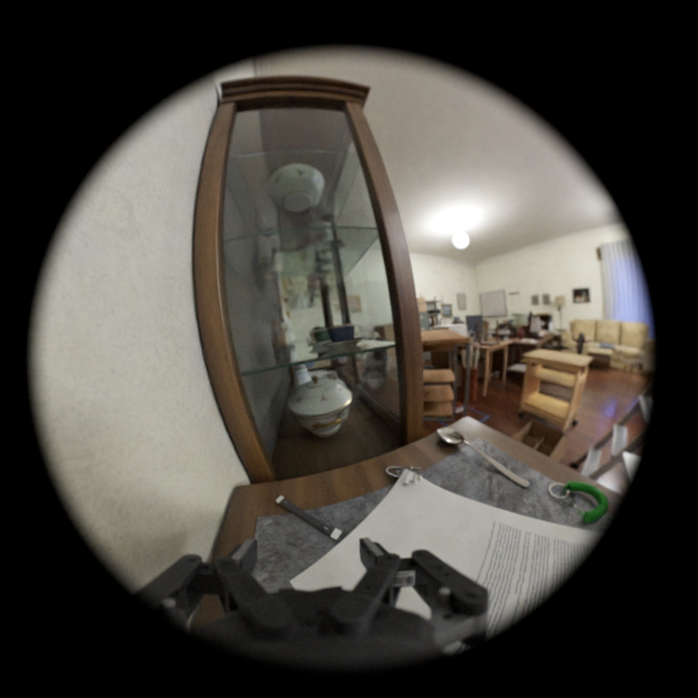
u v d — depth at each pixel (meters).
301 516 0.165
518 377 2.056
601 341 1.281
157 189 0.094
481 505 0.128
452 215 2.254
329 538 0.137
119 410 0.077
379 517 0.157
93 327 0.057
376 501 0.182
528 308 3.461
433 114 0.541
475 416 1.527
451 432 0.277
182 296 0.193
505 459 0.175
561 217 1.197
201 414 0.209
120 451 0.066
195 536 0.101
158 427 0.120
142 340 0.116
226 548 0.113
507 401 1.572
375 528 0.143
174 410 0.153
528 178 0.853
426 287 4.613
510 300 4.021
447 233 2.971
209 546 0.110
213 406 0.250
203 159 0.166
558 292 2.409
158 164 0.075
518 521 0.086
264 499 0.199
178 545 0.074
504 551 0.067
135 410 0.095
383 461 0.260
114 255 0.067
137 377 0.105
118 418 0.074
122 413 0.079
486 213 1.963
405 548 0.112
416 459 0.246
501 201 1.524
